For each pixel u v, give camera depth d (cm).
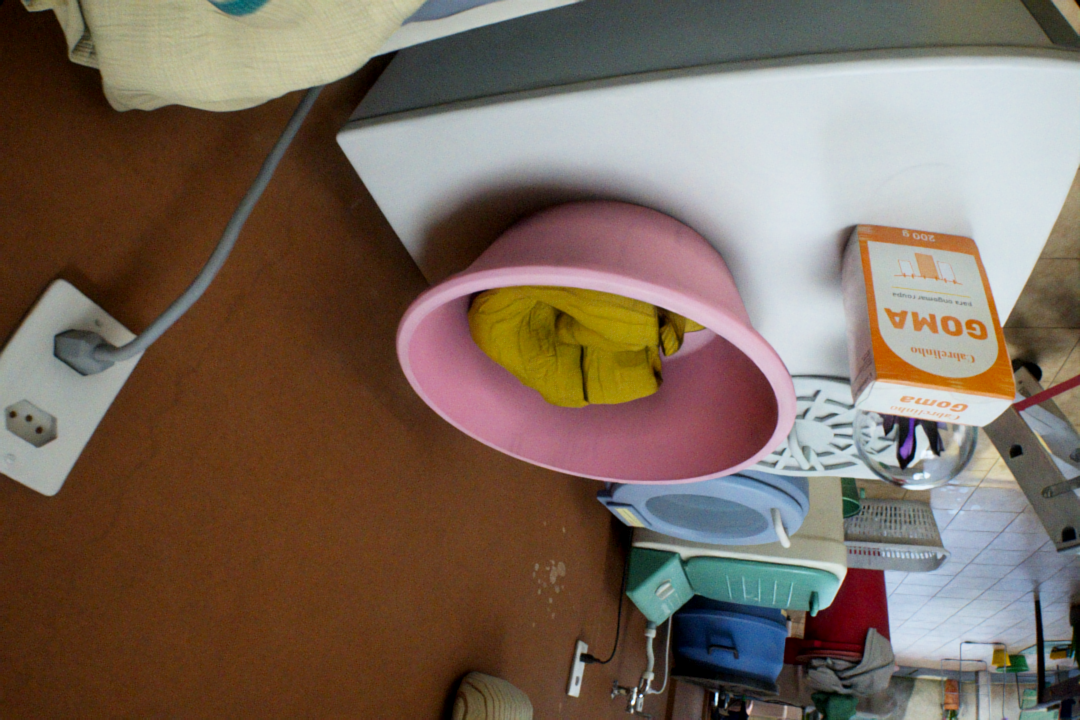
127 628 35.3
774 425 43.9
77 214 32.5
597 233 39.6
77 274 32.7
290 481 49.7
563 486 115.5
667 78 35.7
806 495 99.5
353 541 57.4
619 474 59.9
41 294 30.4
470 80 44.3
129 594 35.6
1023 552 282.9
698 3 41.4
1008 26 30.0
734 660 195.9
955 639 482.0
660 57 38.0
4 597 27.8
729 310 38.2
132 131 35.5
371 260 59.8
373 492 60.4
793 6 37.4
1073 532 99.4
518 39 46.4
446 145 43.8
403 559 65.4
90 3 25.0
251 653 45.1
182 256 39.8
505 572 90.6
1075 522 96.7
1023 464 113.1
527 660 99.1
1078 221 117.1
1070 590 320.0
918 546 241.1
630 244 38.7
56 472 30.8
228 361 43.7
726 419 52.5
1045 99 28.8
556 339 53.5
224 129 42.6
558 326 51.3
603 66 39.4
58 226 31.4
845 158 36.5
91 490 33.6
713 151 38.7
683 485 98.3
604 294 40.1
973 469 222.3
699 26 39.2
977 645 489.2
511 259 38.9
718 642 199.9
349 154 46.8
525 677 98.3
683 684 293.2
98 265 34.0
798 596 141.7
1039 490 107.2
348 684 56.1
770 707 476.5
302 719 50.0
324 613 53.3
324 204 53.3
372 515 60.2
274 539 47.9
